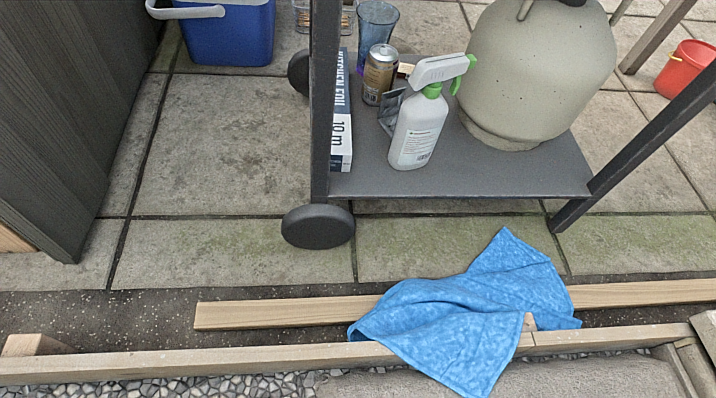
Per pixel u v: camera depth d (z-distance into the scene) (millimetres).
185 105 959
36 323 650
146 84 985
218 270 732
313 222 676
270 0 986
